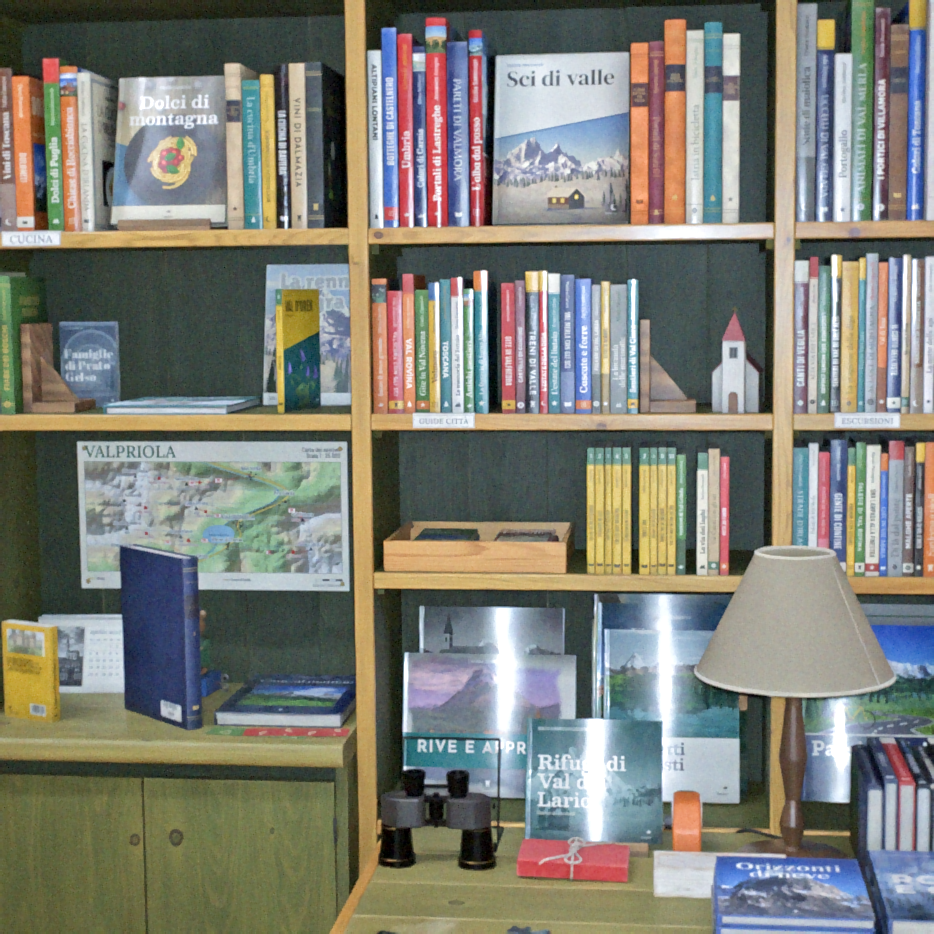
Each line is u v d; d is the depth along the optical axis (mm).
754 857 2463
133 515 3175
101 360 3069
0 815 2866
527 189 2808
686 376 3035
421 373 2823
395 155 2783
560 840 2702
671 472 2782
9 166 2867
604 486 2816
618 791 2720
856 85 2693
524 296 2784
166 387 3147
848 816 2879
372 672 2854
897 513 2749
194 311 3126
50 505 3195
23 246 2855
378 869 2638
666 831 2809
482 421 2795
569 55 2835
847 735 2958
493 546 2834
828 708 2969
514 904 2483
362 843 2886
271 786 2806
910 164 2694
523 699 3004
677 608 3018
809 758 2960
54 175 2861
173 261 3122
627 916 2431
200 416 2849
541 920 2419
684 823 2594
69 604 3210
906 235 2688
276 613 3165
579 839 2673
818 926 2230
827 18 2946
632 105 2735
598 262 3033
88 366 3070
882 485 2749
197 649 2844
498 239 2762
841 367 2739
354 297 2795
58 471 3186
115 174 2905
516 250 3048
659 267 3022
